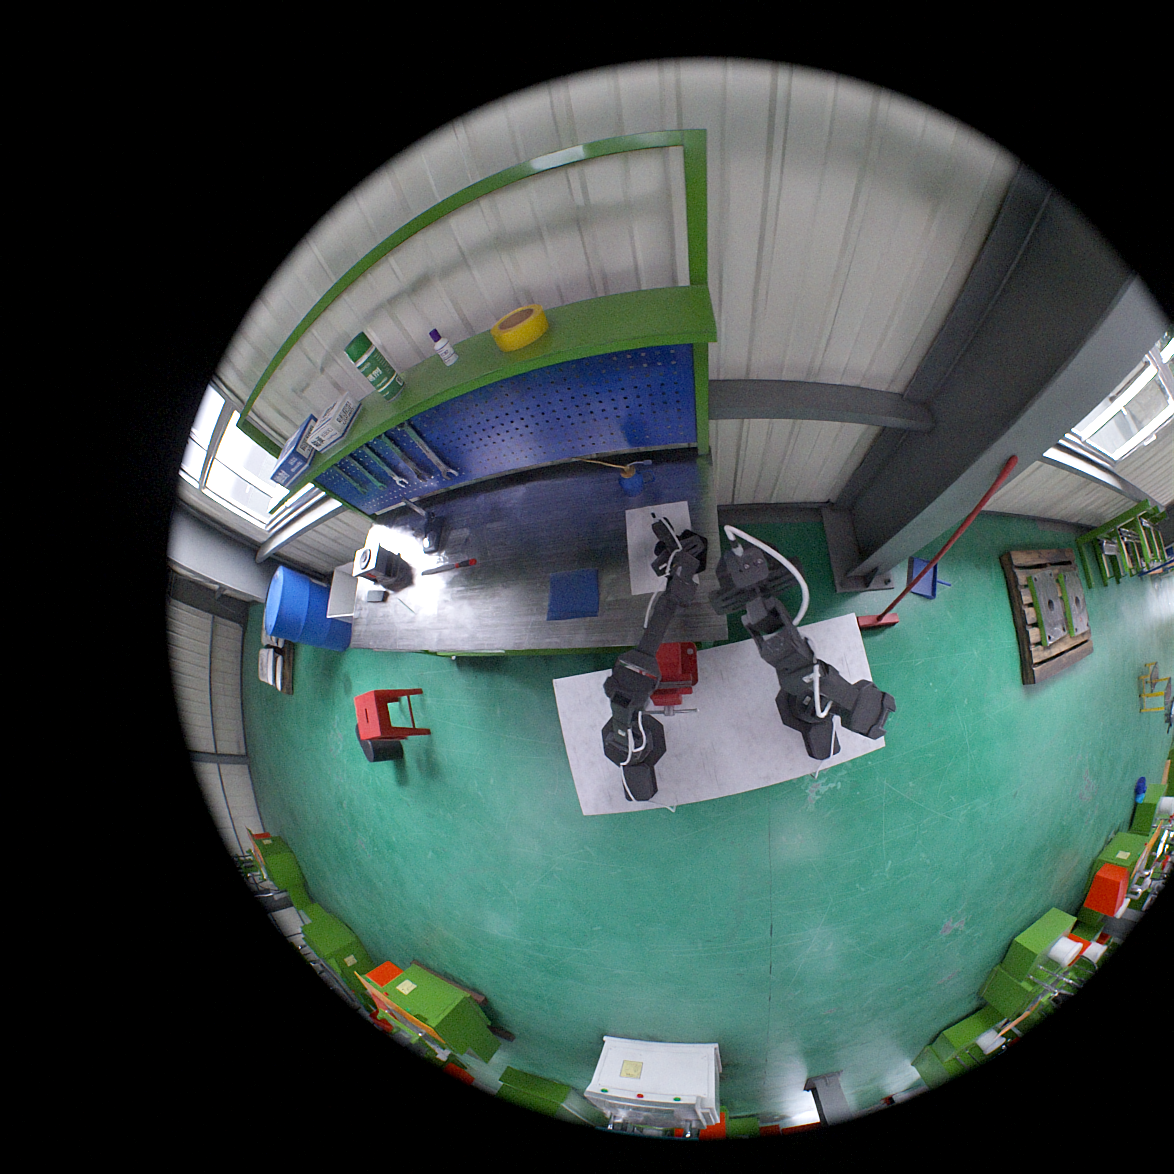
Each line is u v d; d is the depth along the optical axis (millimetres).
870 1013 964
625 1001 1128
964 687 1703
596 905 1401
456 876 1376
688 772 966
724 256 562
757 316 758
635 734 919
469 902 1320
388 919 1077
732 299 709
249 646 1722
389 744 1497
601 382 777
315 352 321
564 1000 1080
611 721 997
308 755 1473
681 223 449
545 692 1738
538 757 1644
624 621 1001
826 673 479
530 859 1470
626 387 811
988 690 1689
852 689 546
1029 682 1610
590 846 1514
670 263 579
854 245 473
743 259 573
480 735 1664
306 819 1226
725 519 1975
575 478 1129
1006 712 1641
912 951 1179
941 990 925
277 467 356
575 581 1015
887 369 931
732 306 735
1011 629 1784
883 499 1530
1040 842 1305
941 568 1897
